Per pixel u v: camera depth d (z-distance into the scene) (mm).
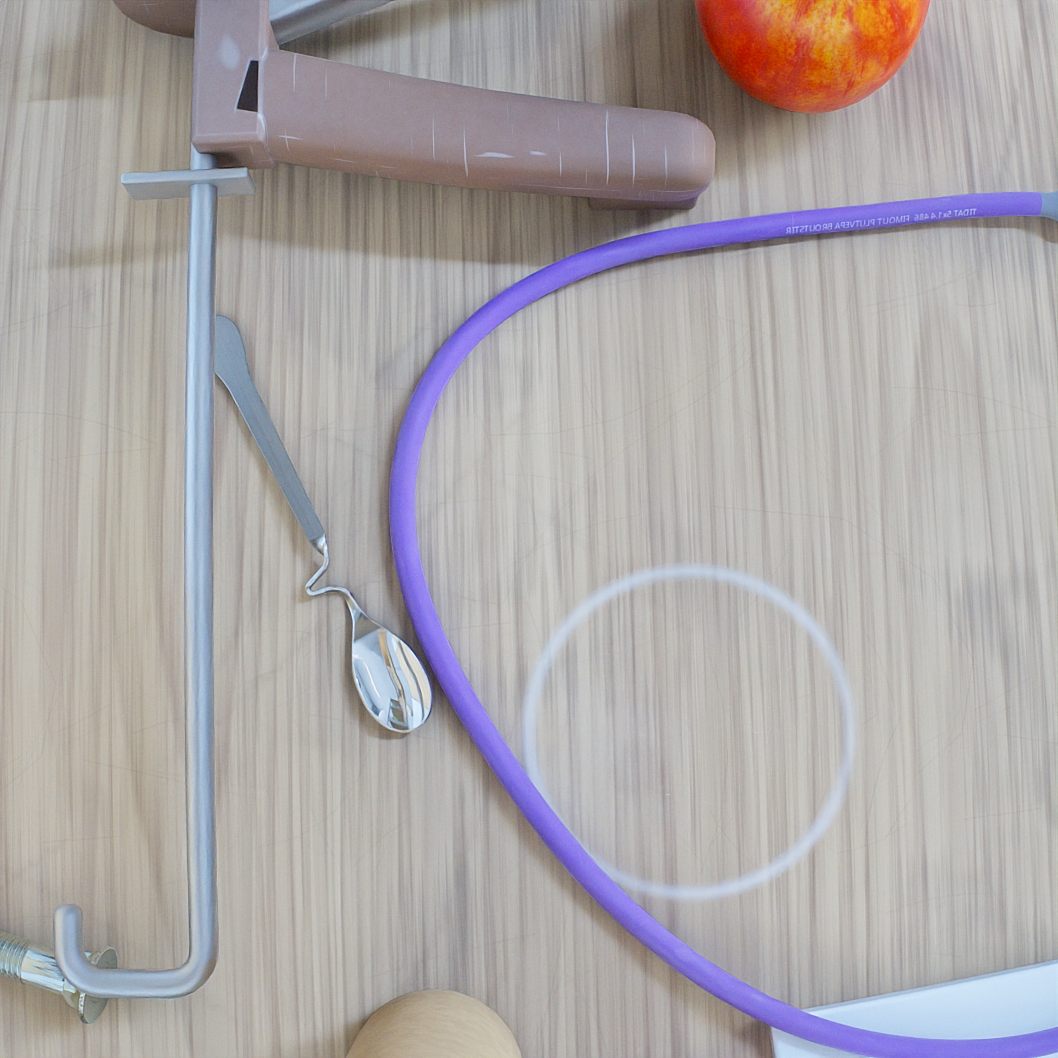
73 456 390
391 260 397
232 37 365
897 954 372
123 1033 370
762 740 380
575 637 383
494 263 396
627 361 393
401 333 394
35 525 387
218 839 376
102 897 374
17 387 392
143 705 381
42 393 392
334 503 388
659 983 371
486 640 383
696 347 393
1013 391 392
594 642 383
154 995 342
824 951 372
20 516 388
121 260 397
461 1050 309
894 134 402
